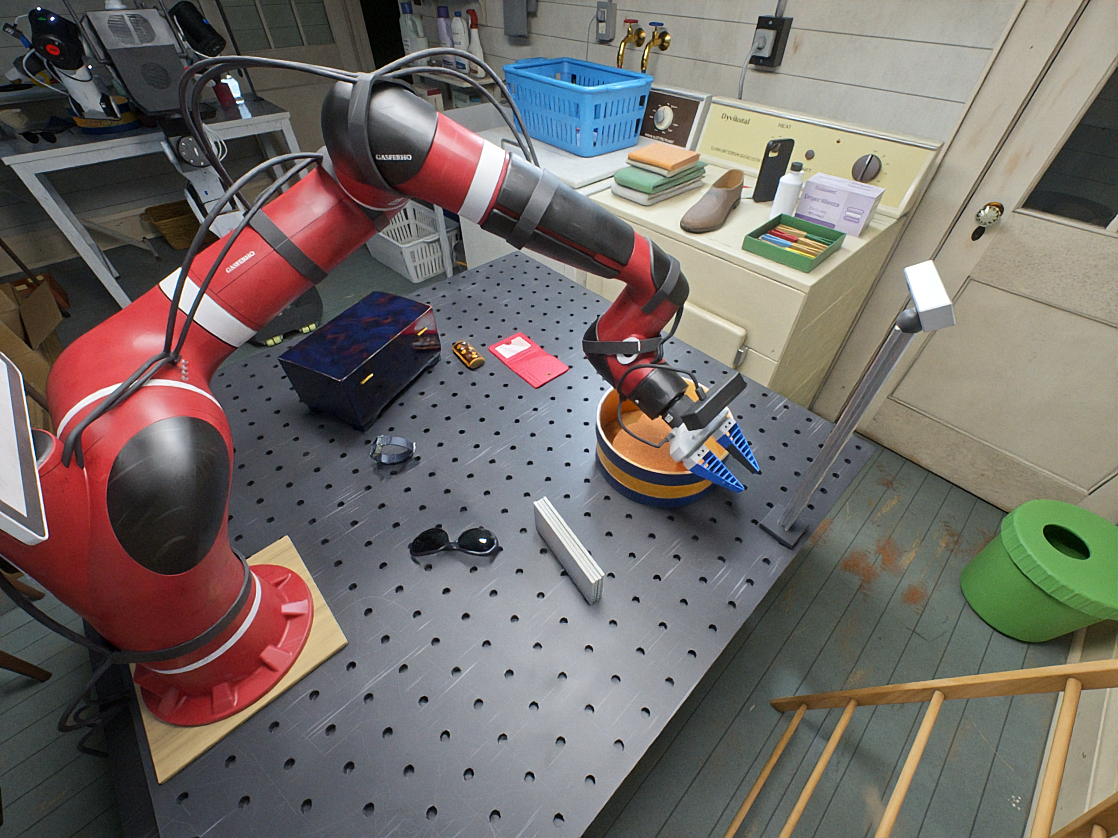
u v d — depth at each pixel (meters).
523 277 1.390
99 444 0.421
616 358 0.701
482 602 0.700
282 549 0.748
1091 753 1.064
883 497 1.712
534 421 0.969
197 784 0.545
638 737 0.583
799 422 0.976
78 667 1.281
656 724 0.593
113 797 1.088
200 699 0.590
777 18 1.400
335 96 0.456
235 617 0.557
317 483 0.851
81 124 2.110
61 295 2.508
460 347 1.107
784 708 1.195
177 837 0.513
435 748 0.572
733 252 1.117
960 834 1.059
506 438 0.934
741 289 1.139
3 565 0.407
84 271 2.811
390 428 0.954
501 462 0.891
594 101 1.396
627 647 0.658
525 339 1.162
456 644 0.658
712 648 0.658
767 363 1.189
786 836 0.818
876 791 1.112
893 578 1.491
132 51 1.616
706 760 1.150
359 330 0.937
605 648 0.656
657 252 0.619
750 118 1.459
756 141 1.464
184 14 1.759
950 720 1.216
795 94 1.506
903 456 1.847
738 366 1.260
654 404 0.694
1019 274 1.324
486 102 2.590
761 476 0.874
